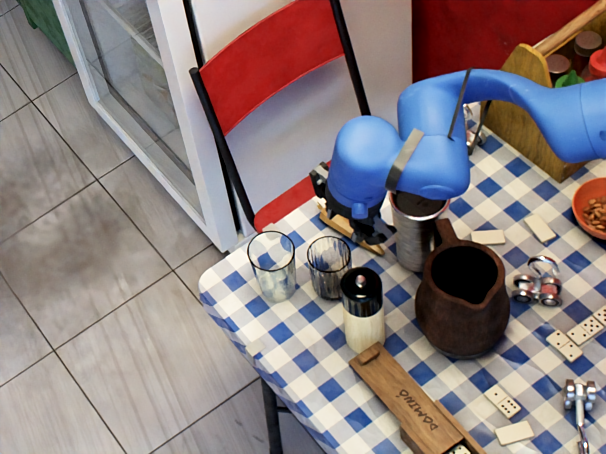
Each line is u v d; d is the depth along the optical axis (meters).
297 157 2.577
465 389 1.721
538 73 1.743
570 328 1.734
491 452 1.659
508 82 1.315
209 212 2.563
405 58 2.544
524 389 1.699
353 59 2.254
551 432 1.654
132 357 2.708
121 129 2.896
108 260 2.879
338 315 1.842
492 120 1.940
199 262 2.809
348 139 1.367
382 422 1.725
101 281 2.849
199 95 2.135
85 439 2.619
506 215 1.868
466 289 1.779
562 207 1.851
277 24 2.165
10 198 3.069
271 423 2.331
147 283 2.812
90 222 2.958
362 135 1.365
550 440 1.648
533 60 1.734
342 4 2.298
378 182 1.373
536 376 1.706
